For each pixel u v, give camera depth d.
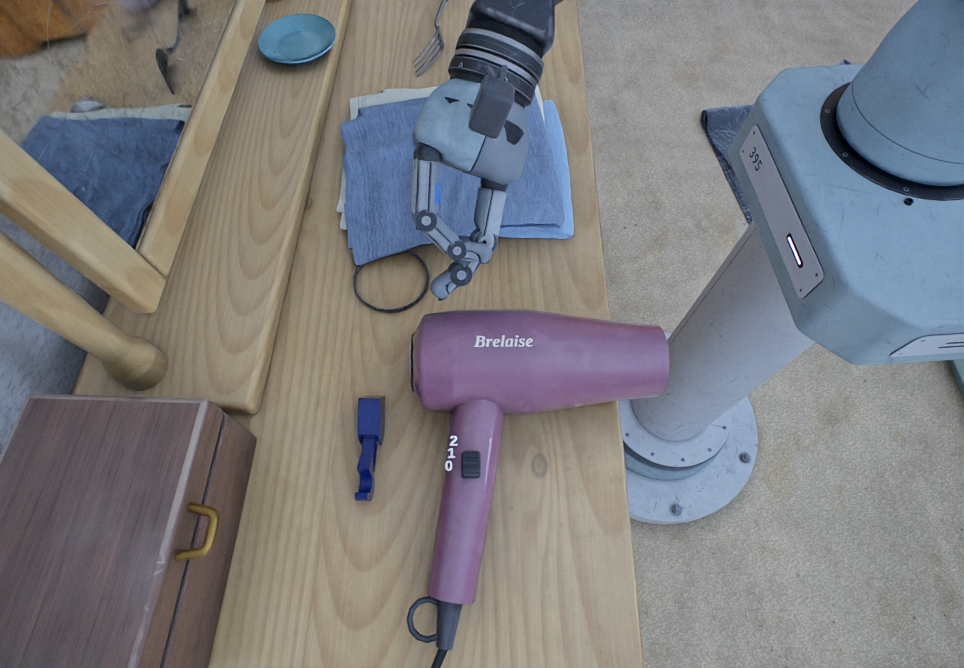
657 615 1.112
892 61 0.442
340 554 0.382
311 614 0.365
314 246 0.509
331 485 0.405
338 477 0.408
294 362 0.453
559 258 0.499
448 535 0.350
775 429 1.293
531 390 0.371
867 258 0.434
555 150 0.546
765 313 0.682
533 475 0.407
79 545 0.303
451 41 0.650
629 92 1.855
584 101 0.598
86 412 0.340
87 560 0.299
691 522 1.196
